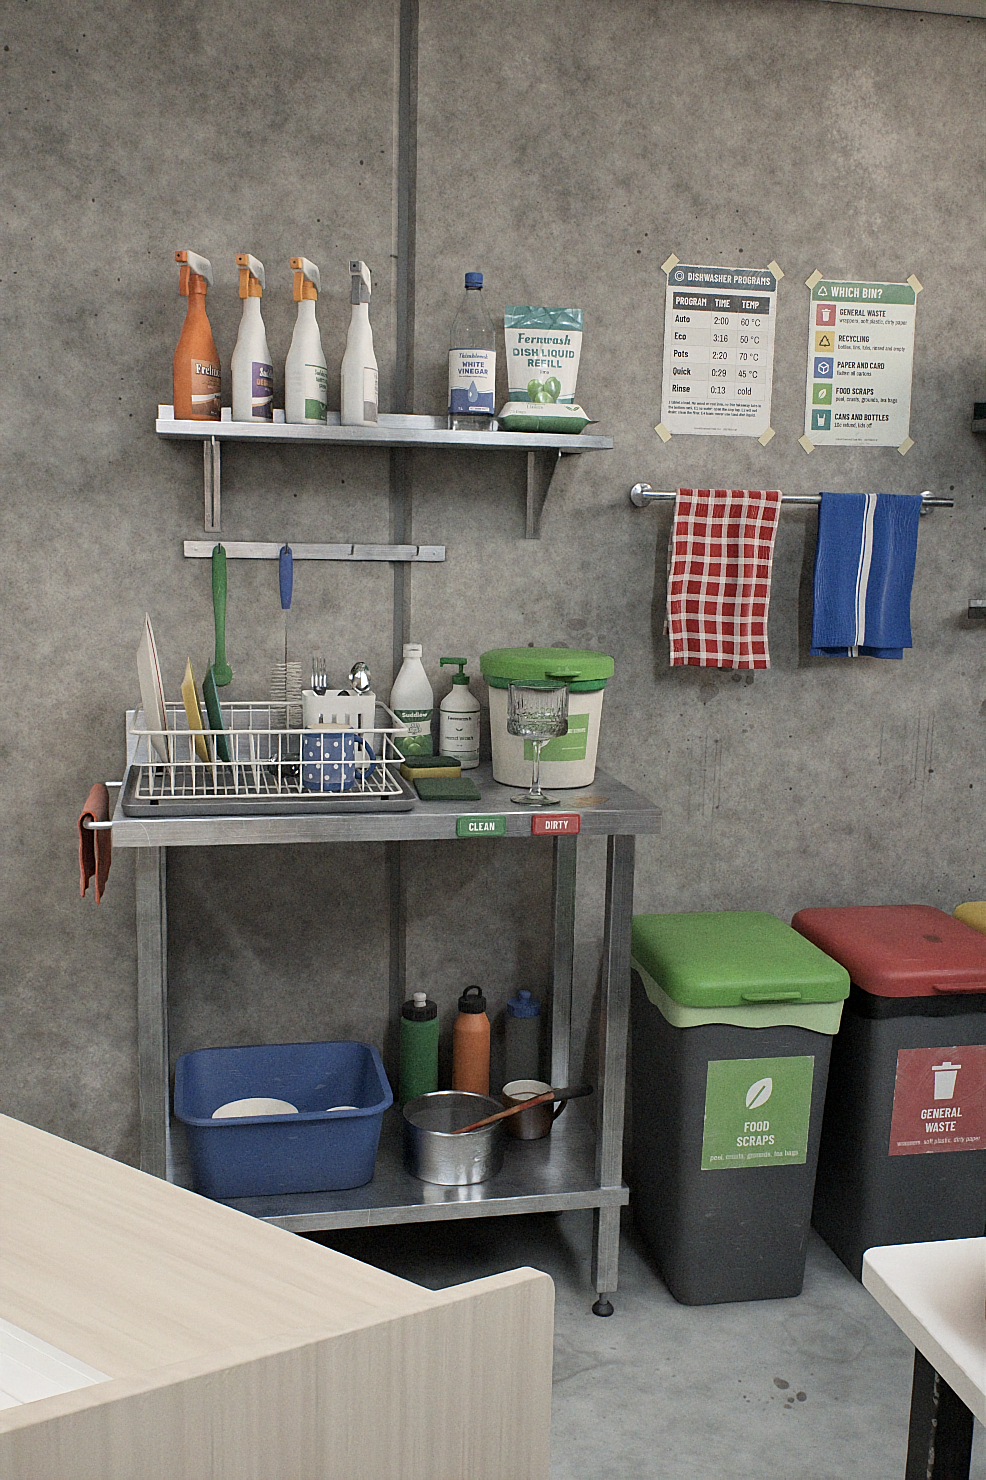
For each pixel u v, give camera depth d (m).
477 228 2.478
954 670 2.815
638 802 2.288
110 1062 2.591
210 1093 2.537
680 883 2.769
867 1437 2.112
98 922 2.543
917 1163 2.485
